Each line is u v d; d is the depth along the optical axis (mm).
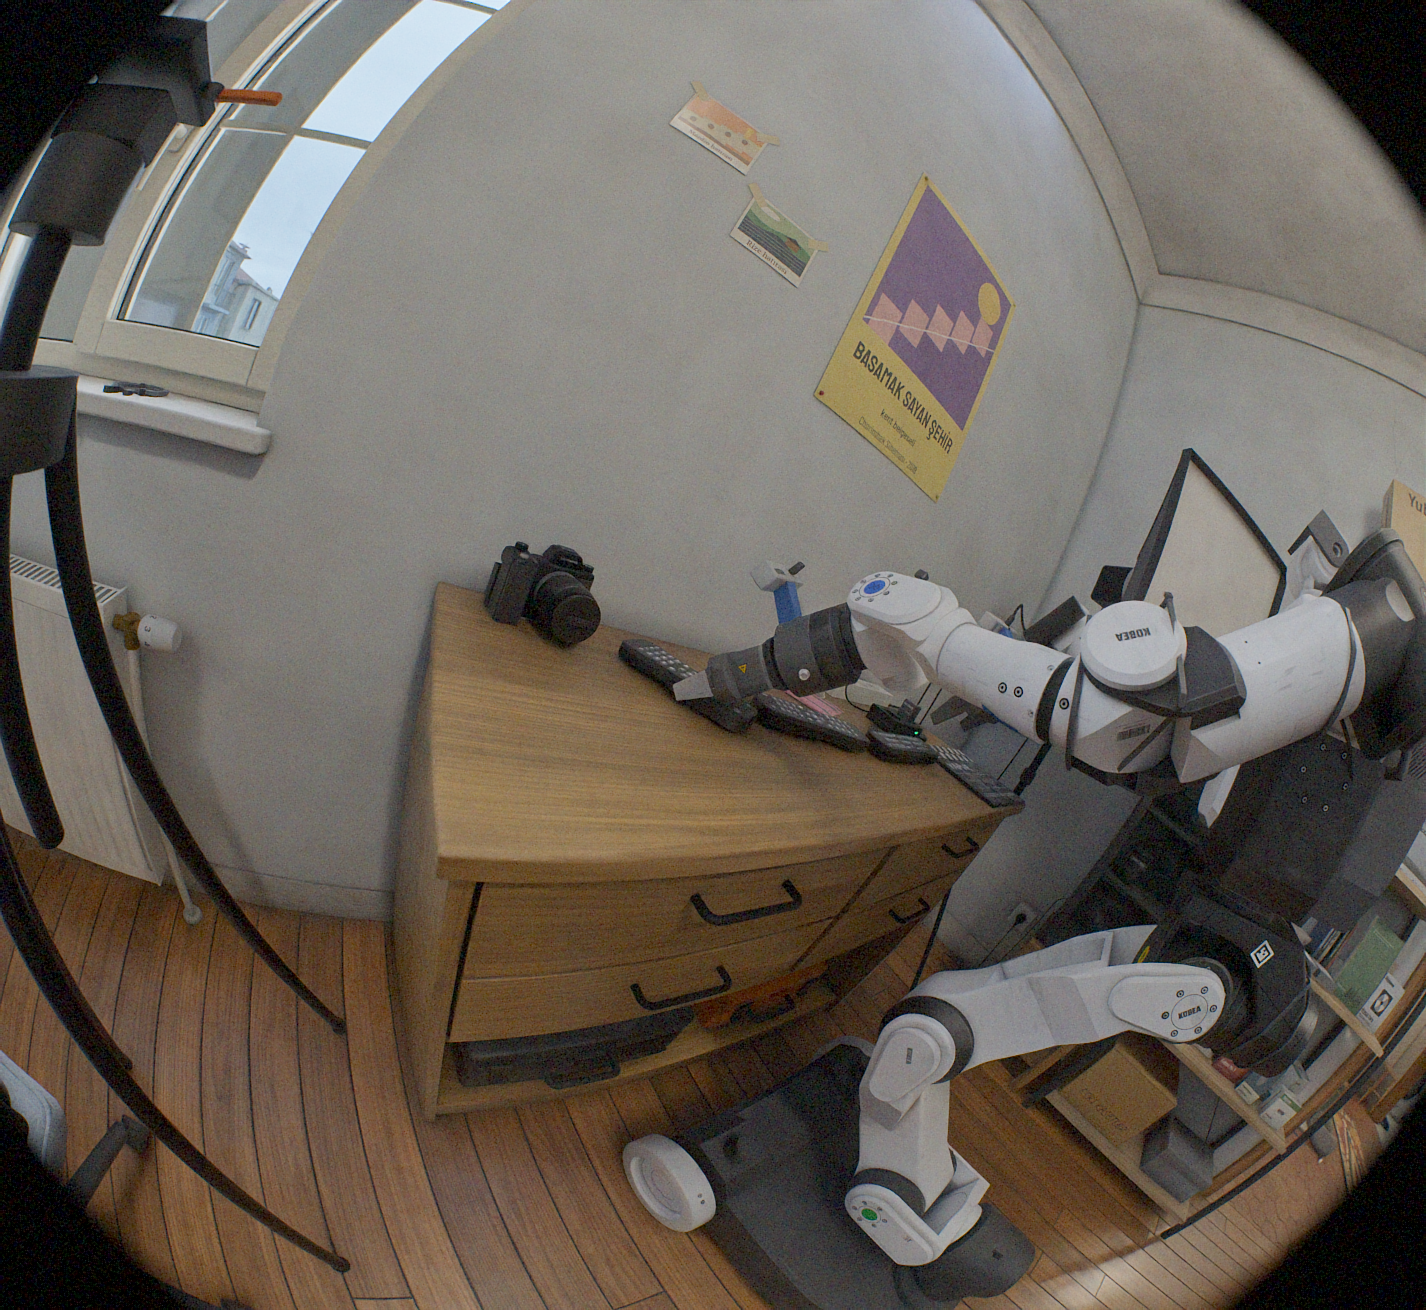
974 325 826
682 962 447
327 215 349
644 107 378
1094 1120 611
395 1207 263
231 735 499
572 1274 269
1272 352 686
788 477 797
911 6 300
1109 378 1239
